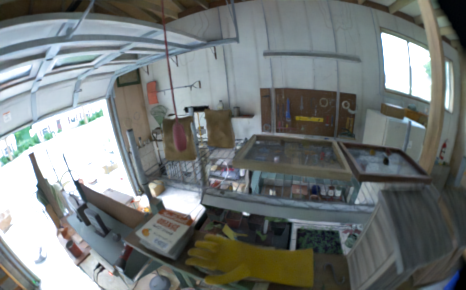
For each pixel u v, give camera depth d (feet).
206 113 2.402
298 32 5.649
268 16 5.822
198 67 8.485
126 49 3.844
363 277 0.614
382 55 4.017
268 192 8.549
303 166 1.547
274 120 8.107
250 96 8.097
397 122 3.366
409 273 0.354
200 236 1.536
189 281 2.553
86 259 3.211
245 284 0.981
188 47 5.069
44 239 6.457
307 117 7.156
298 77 6.676
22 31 0.779
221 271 1.096
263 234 2.392
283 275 0.949
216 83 8.514
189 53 8.290
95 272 2.893
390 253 0.446
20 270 2.886
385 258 0.473
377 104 5.215
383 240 0.554
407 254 0.303
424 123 3.445
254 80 7.649
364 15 3.511
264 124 8.346
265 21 5.943
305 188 7.265
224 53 7.526
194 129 3.060
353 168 1.425
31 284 3.134
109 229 2.643
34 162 3.784
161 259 1.299
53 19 1.008
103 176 14.318
